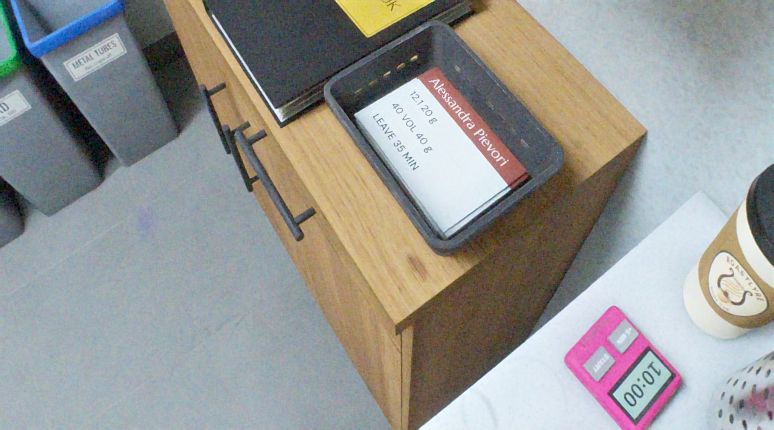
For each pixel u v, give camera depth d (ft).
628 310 1.577
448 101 1.866
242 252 5.052
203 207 5.272
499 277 1.957
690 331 1.542
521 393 1.483
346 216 1.737
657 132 1.831
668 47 1.622
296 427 4.358
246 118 2.864
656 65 1.697
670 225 1.694
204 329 4.734
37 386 4.528
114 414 4.418
